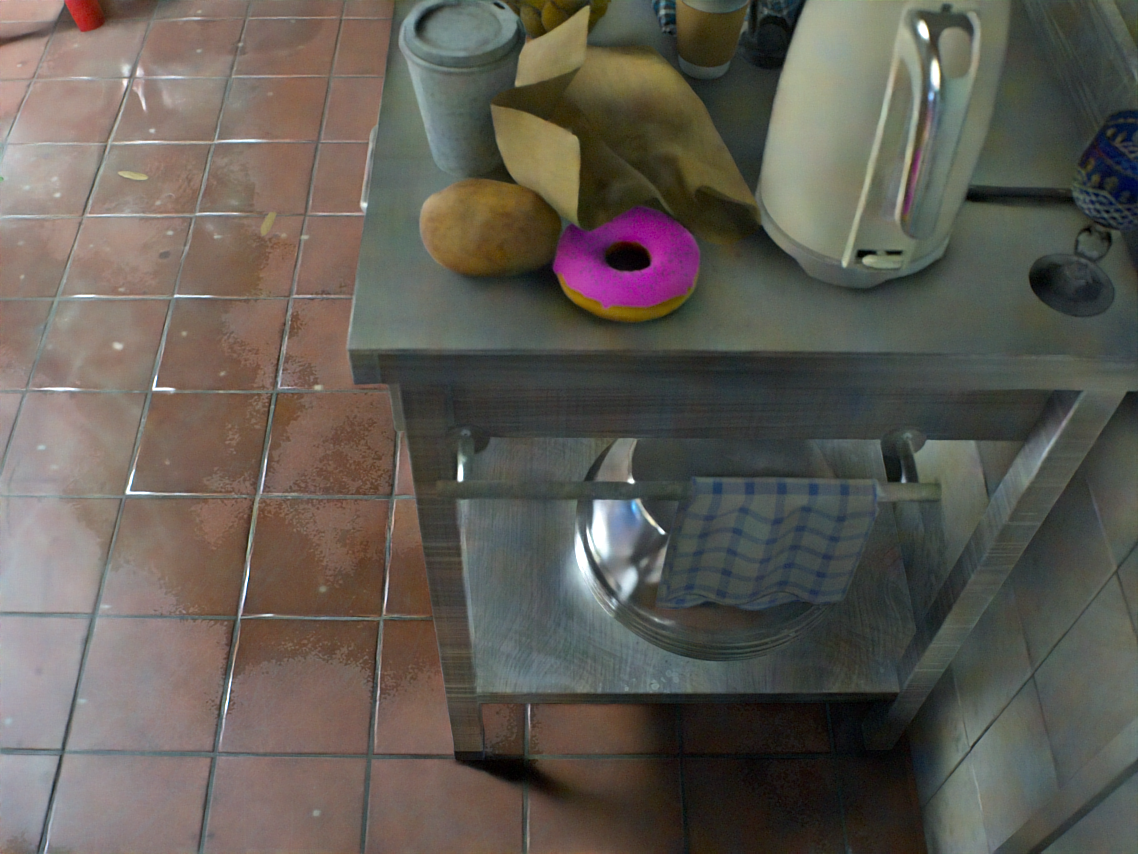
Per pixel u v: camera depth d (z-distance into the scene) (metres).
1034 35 1.045
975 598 1.141
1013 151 0.950
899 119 0.730
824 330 0.833
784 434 0.984
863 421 0.969
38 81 2.256
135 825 1.427
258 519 1.684
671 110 0.920
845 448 1.522
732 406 0.952
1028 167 0.939
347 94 2.239
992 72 0.731
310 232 2.020
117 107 2.210
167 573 1.631
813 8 0.741
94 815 1.433
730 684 1.330
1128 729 0.923
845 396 0.942
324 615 1.598
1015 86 1.000
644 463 1.323
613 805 1.454
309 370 1.843
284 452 1.752
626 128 0.919
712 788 1.467
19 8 2.398
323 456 1.748
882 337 0.830
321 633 1.582
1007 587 1.186
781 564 0.954
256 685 1.537
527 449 1.513
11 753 1.479
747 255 0.874
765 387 0.932
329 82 2.262
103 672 1.544
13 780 1.455
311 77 2.271
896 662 1.348
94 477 1.723
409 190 0.909
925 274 0.867
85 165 2.114
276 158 2.128
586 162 0.875
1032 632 1.123
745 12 0.945
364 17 2.385
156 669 1.548
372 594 1.617
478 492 0.865
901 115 0.728
